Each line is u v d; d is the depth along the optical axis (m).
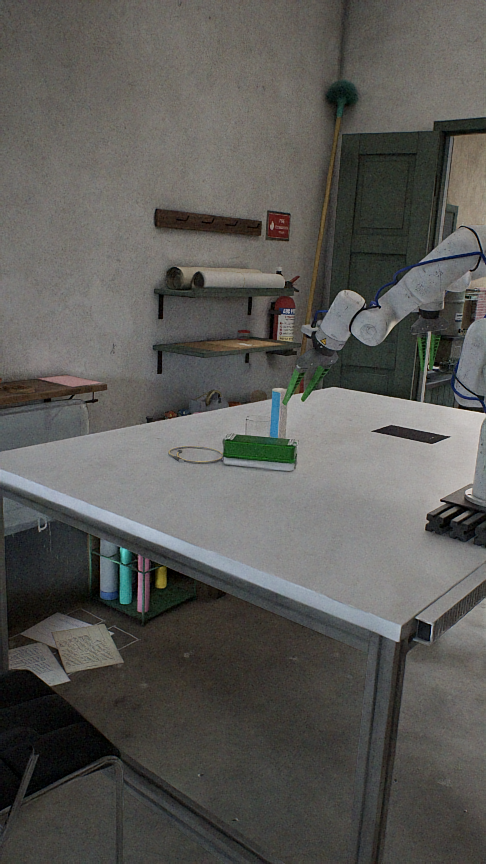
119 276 2.875
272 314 3.703
